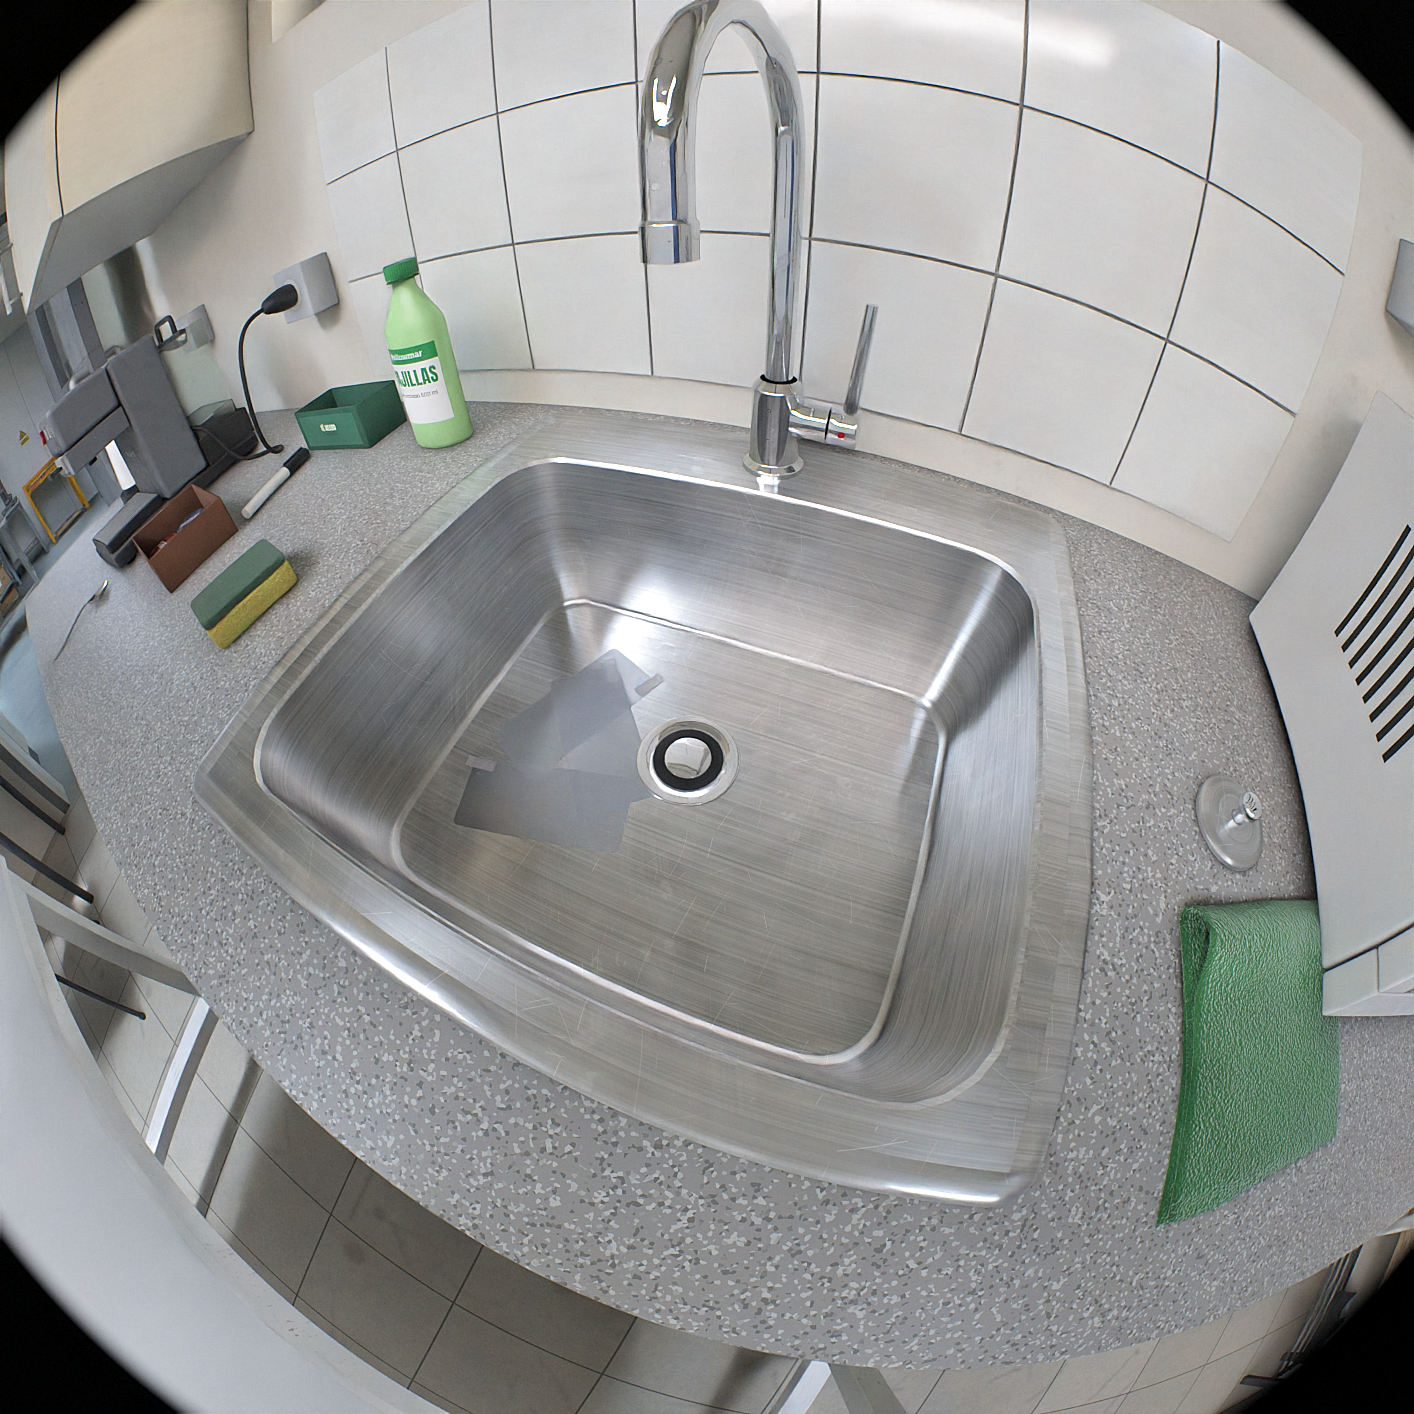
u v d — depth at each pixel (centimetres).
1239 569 36.5
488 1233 13.5
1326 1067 11.7
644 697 51.4
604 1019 19.8
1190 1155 12.2
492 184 35.0
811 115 24.8
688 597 53.6
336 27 16.0
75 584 44.7
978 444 42.4
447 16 18.1
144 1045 70.4
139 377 35.3
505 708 50.7
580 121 28.7
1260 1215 7.8
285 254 44.9
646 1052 19.0
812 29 18.3
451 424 48.7
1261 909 18.7
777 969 36.3
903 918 38.3
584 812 44.2
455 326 49.9
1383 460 14.3
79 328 38.7
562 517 51.6
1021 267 28.5
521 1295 55.7
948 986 26.5
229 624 33.0
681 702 51.0
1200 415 29.1
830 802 44.6
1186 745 27.3
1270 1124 11.3
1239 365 23.9
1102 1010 18.6
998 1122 16.1
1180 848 23.1
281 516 45.5
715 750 47.8
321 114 26.5
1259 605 31.6
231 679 31.5
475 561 45.7
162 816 24.1
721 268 37.9
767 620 51.9
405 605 39.2
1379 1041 10.6
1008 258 28.5
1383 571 15.8
